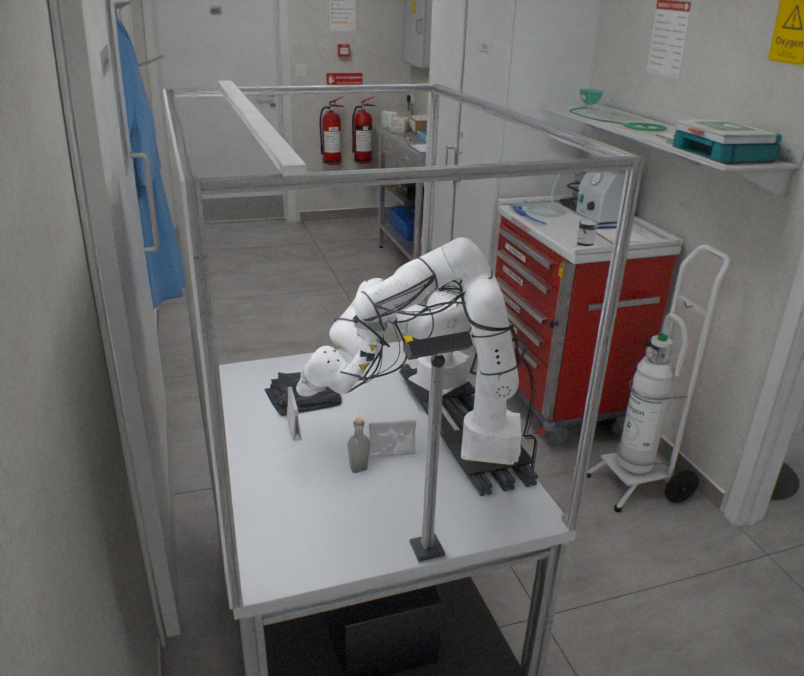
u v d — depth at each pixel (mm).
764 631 2182
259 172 5678
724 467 2672
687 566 2442
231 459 1744
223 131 5456
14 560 717
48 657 793
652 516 2676
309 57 5334
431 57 3920
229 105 5386
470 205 3620
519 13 2984
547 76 3147
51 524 909
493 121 3255
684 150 2261
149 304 2550
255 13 5155
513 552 1516
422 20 4915
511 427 1706
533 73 3121
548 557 1580
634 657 2097
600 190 2876
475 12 3307
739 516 2614
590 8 3066
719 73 2459
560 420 2942
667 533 2593
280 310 4261
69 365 1181
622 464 2742
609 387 2942
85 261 1504
